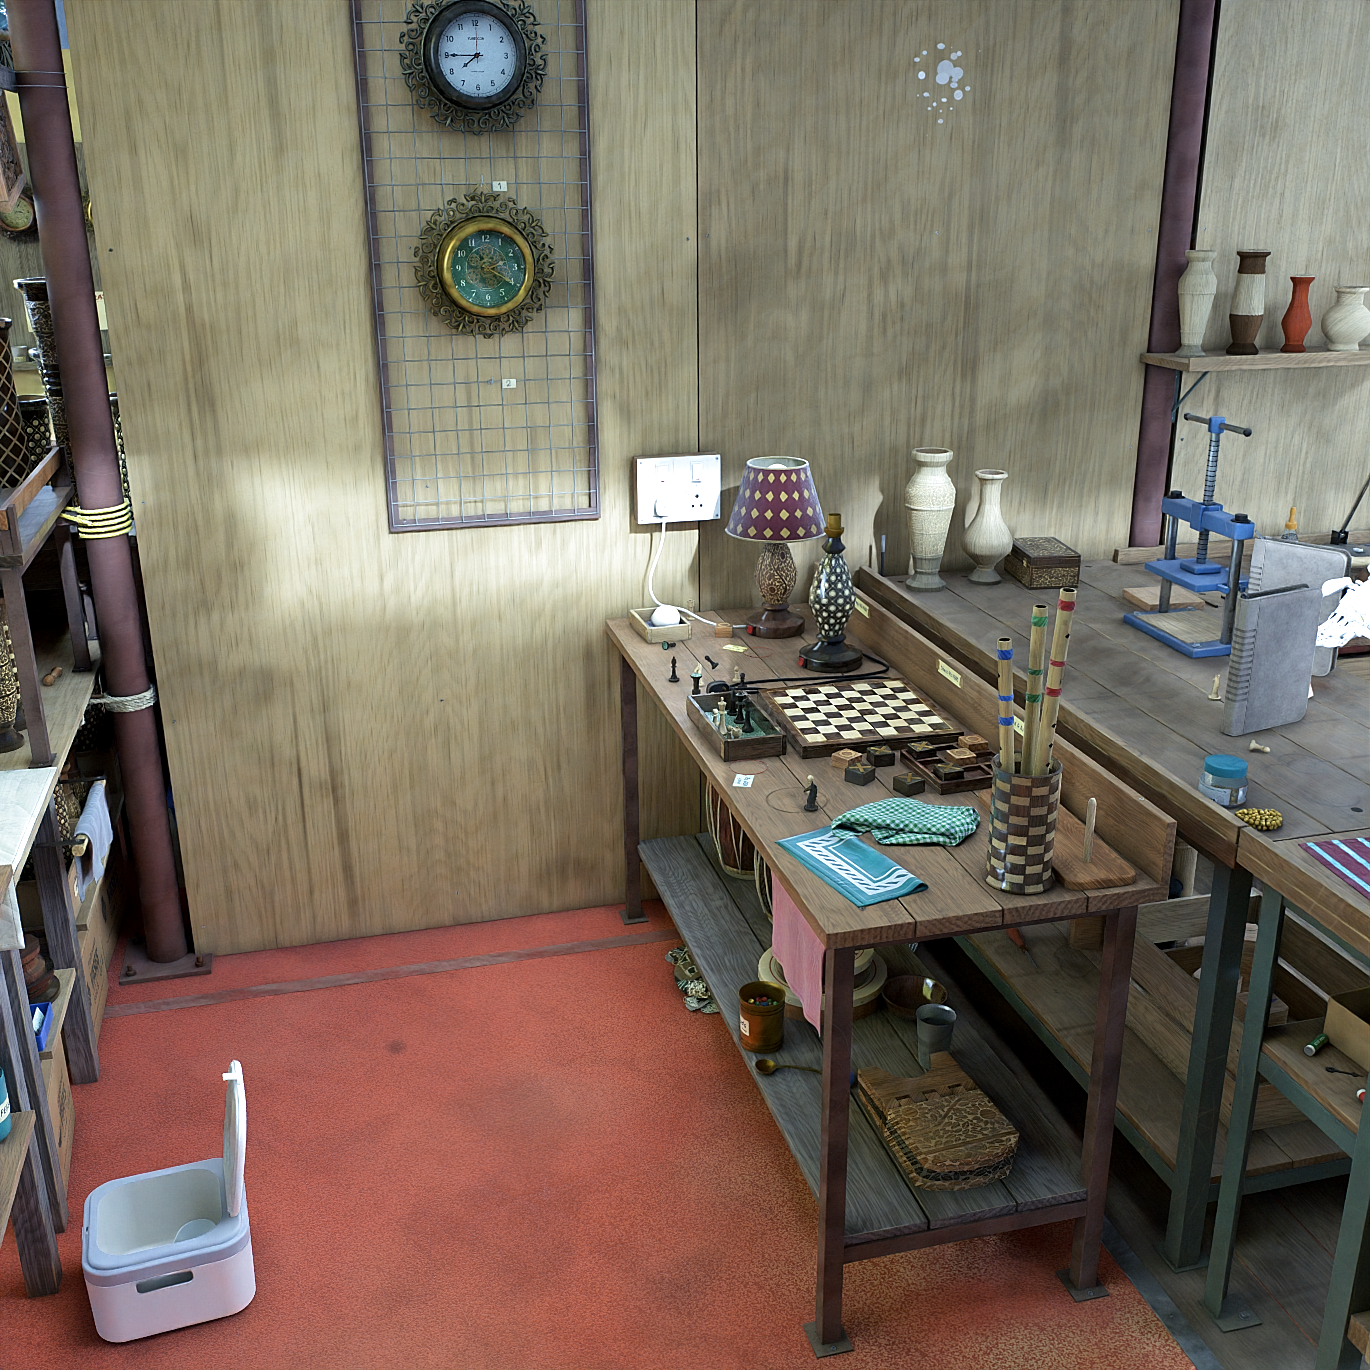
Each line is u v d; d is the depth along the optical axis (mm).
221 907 3286
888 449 3335
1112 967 2102
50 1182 2415
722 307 3129
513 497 3148
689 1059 2923
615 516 3221
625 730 3304
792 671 2920
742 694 2618
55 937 2744
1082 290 3328
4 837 2322
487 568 3185
